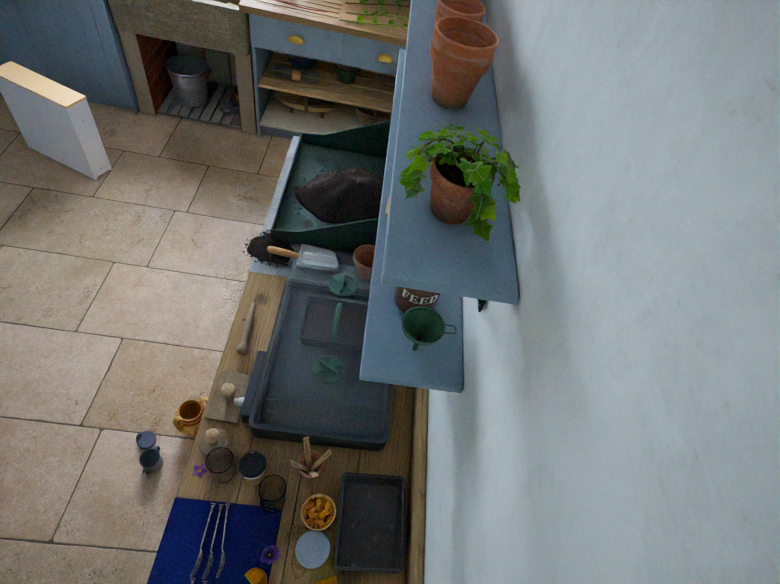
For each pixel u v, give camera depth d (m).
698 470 0.349
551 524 0.554
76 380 2.238
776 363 0.300
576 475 0.516
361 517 1.278
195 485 1.255
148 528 1.940
